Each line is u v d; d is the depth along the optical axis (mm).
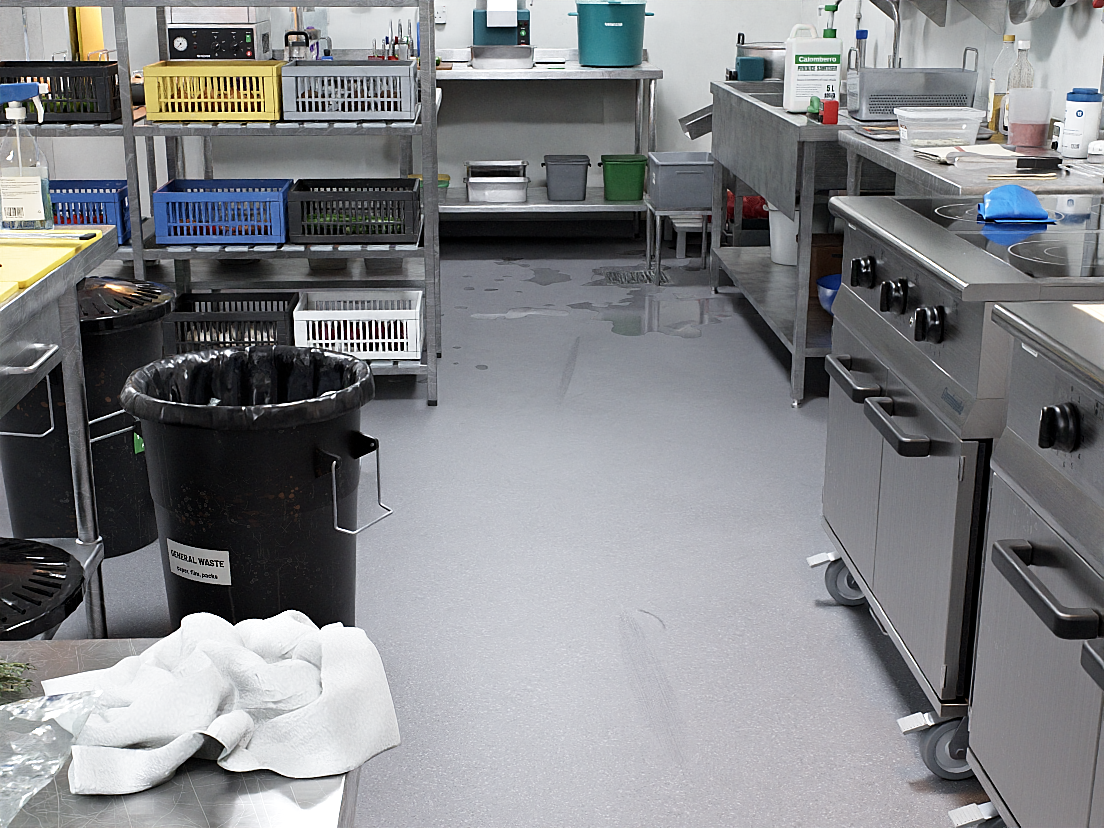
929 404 2514
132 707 891
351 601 2984
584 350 5507
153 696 893
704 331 5794
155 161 7576
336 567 2894
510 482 4104
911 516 2642
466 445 4419
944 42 5225
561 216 7753
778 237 6023
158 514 2857
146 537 3643
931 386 2525
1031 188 3287
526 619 3246
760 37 7538
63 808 861
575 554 3604
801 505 3932
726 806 2526
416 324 4764
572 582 3441
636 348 5537
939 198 3109
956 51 5096
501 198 7163
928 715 2591
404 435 4512
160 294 3569
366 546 3652
